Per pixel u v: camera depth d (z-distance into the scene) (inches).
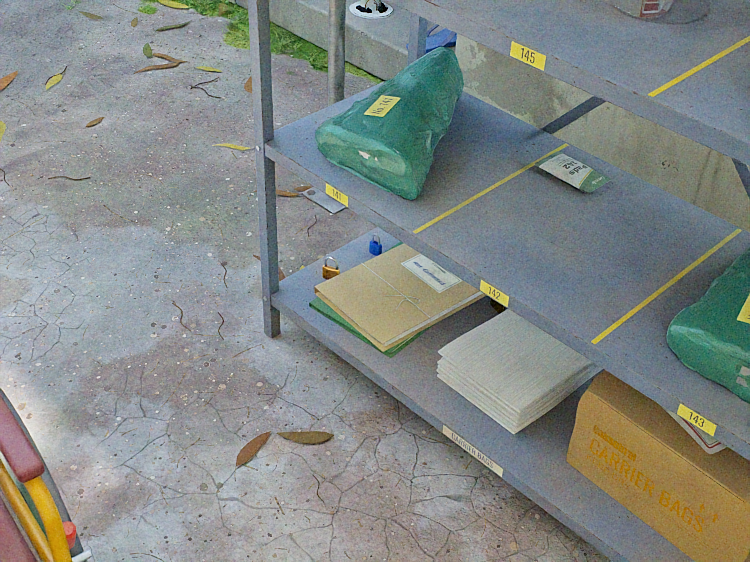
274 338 91.50
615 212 72.63
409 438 82.77
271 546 74.26
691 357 59.51
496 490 78.92
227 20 141.35
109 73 128.51
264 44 73.41
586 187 73.91
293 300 87.65
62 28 137.78
